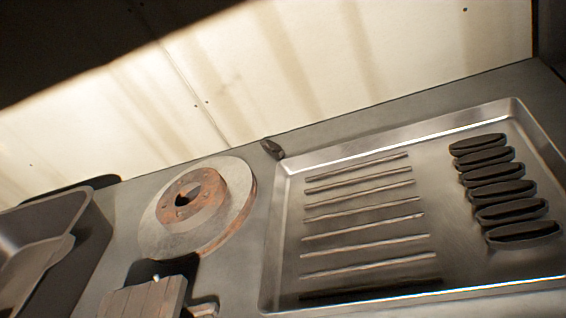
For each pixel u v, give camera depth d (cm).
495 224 47.4
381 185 62.5
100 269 78.3
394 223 55.8
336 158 71.2
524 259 44.4
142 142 97.9
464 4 68.6
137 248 78.4
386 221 55.9
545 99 62.0
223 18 74.0
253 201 73.4
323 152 71.0
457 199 54.3
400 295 47.4
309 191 68.0
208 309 56.1
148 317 50.8
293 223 64.4
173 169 97.2
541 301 40.8
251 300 56.7
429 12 70.1
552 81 64.4
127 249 79.6
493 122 62.3
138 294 55.0
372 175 64.1
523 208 48.3
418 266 49.2
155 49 79.7
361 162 68.7
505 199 49.2
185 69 82.3
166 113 90.9
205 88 85.2
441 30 72.1
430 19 70.9
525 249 45.2
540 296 41.2
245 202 71.0
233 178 78.5
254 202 73.6
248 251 64.5
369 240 55.4
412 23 71.7
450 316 43.5
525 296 41.8
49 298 67.1
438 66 77.1
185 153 99.3
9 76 87.3
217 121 91.3
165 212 75.1
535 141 55.0
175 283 53.6
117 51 80.7
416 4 69.3
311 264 56.6
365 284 50.5
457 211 52.9
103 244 81.9
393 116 75.4
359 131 76.4
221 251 67.3
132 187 99.2
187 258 68.5
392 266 50.8
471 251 47.8
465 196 54.2
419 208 55.9
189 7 73.1
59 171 108.0
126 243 81.4
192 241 69.0
